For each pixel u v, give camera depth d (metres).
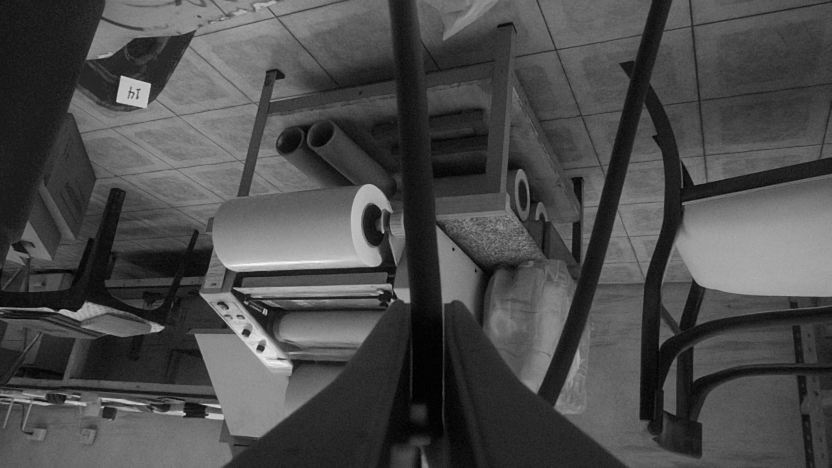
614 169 0.155
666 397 2.813
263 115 1.698
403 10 0.098
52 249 2.380
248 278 1.411
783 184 1.231
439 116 1.597
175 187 2.591
